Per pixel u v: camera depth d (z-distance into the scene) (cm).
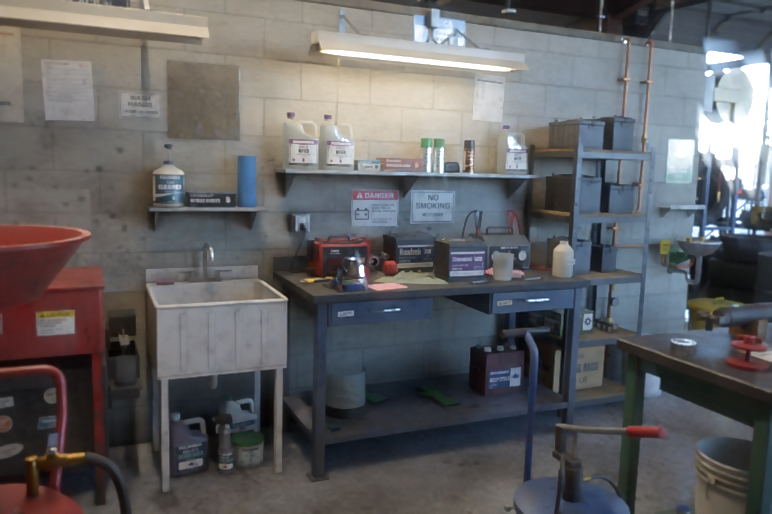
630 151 400.9
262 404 375.7
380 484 314.0
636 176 466.8
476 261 352.5
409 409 356.5
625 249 471.3
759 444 193.5
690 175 487.3
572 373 373.4
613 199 410.3
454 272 348.4
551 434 379.3
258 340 307.9
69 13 280.7
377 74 378.5
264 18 349.0
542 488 204.5
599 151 391.3
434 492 307.9
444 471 329.4
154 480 311.3
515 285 346.0
